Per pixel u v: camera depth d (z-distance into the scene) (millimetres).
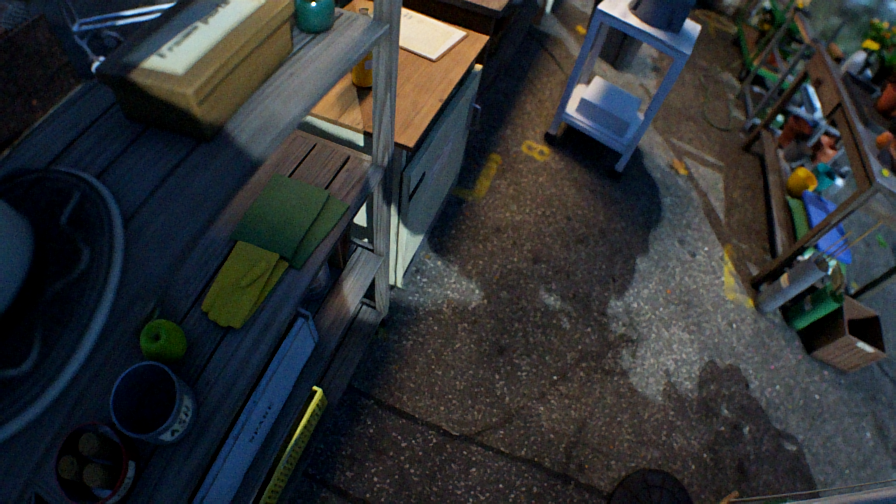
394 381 1564
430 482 1398
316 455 1392
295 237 804
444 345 1659
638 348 1752
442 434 1487
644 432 1569
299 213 832
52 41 1406
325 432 1437
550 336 1733
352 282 1187
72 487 519
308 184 871
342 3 1460
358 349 1484
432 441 1471
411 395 1546
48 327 327
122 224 407
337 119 1068
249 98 521
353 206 872
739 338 1840
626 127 2037
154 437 542
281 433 961
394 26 657
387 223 1123
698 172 2391
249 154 473
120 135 467
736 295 1965
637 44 2650
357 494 1346
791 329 1907
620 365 1703
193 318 709
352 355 1470
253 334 712
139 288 374
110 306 360
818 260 1650
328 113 1076
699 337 1816
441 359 1630
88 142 456
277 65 556
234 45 447
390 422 1486
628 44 2621
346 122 1066
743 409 1659
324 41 602
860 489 1501
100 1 2679
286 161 912
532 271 1879
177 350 637
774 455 1561
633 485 1431
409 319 1695
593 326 1780
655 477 1452
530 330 1736
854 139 1494
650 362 1726
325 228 831
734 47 3453
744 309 1929
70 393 313
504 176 2139
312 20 586
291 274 779
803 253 1813
